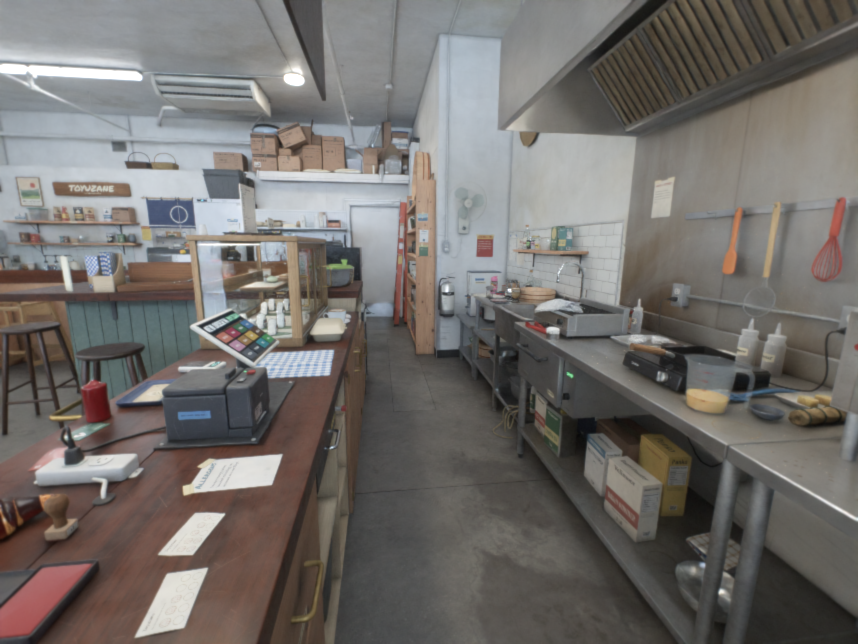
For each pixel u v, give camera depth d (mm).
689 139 1876
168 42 4262
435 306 4713
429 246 4618
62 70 4838
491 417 3099
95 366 2291
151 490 708
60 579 504
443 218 4417
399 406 3298
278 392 1163
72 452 727
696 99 1725
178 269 2749
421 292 4713
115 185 6265
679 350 1448
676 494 1643
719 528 1013
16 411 3150
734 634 975
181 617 466
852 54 1229
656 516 1506
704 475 1832
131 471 754
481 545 1778
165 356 2723
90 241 6392
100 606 482
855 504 713
